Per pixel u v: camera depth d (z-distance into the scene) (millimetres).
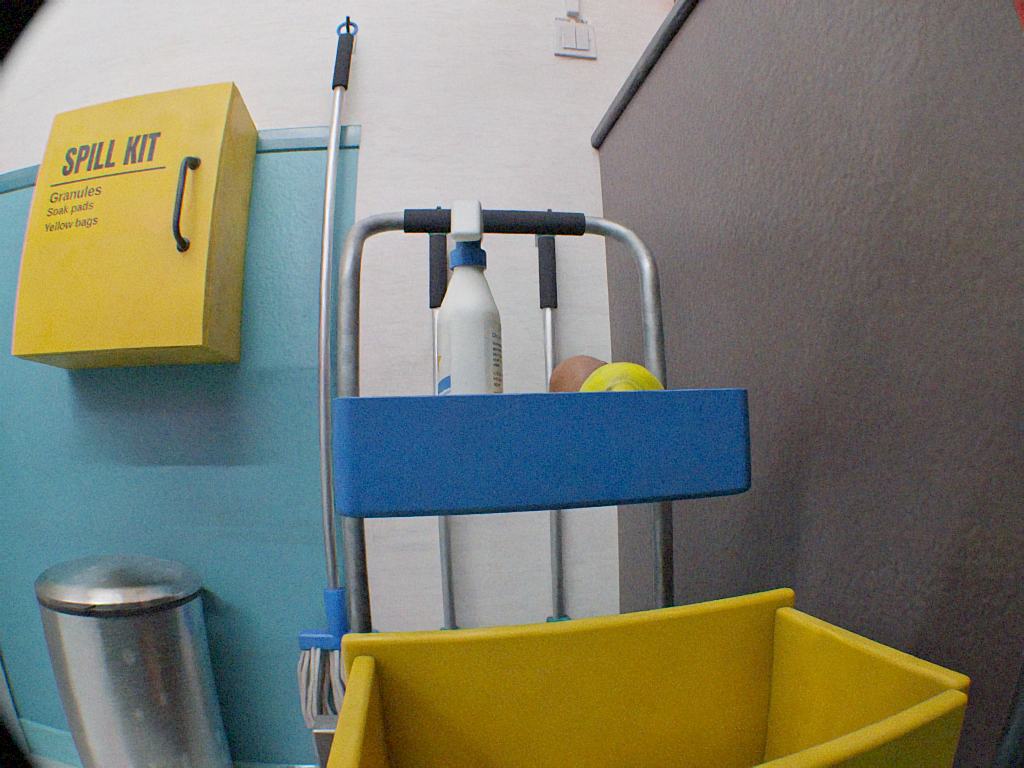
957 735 184
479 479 394
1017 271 265
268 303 924
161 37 900
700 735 345
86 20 858
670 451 421
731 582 621
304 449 921
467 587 957
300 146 945
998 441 286
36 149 832
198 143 739
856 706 267
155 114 725
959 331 317
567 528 997
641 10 1108
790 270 507
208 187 739
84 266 692
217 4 928
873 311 402
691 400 427
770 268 540
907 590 359
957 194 305
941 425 336
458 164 1004
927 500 347
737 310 607
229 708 854
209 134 743
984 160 277
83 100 859
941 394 336
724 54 578
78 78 856
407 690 313
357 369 597
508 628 332
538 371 1006
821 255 460
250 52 939
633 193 890
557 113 1048
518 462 399
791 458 516
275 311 926
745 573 592
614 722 335
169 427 875
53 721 759
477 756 317
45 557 799
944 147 309
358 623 569
